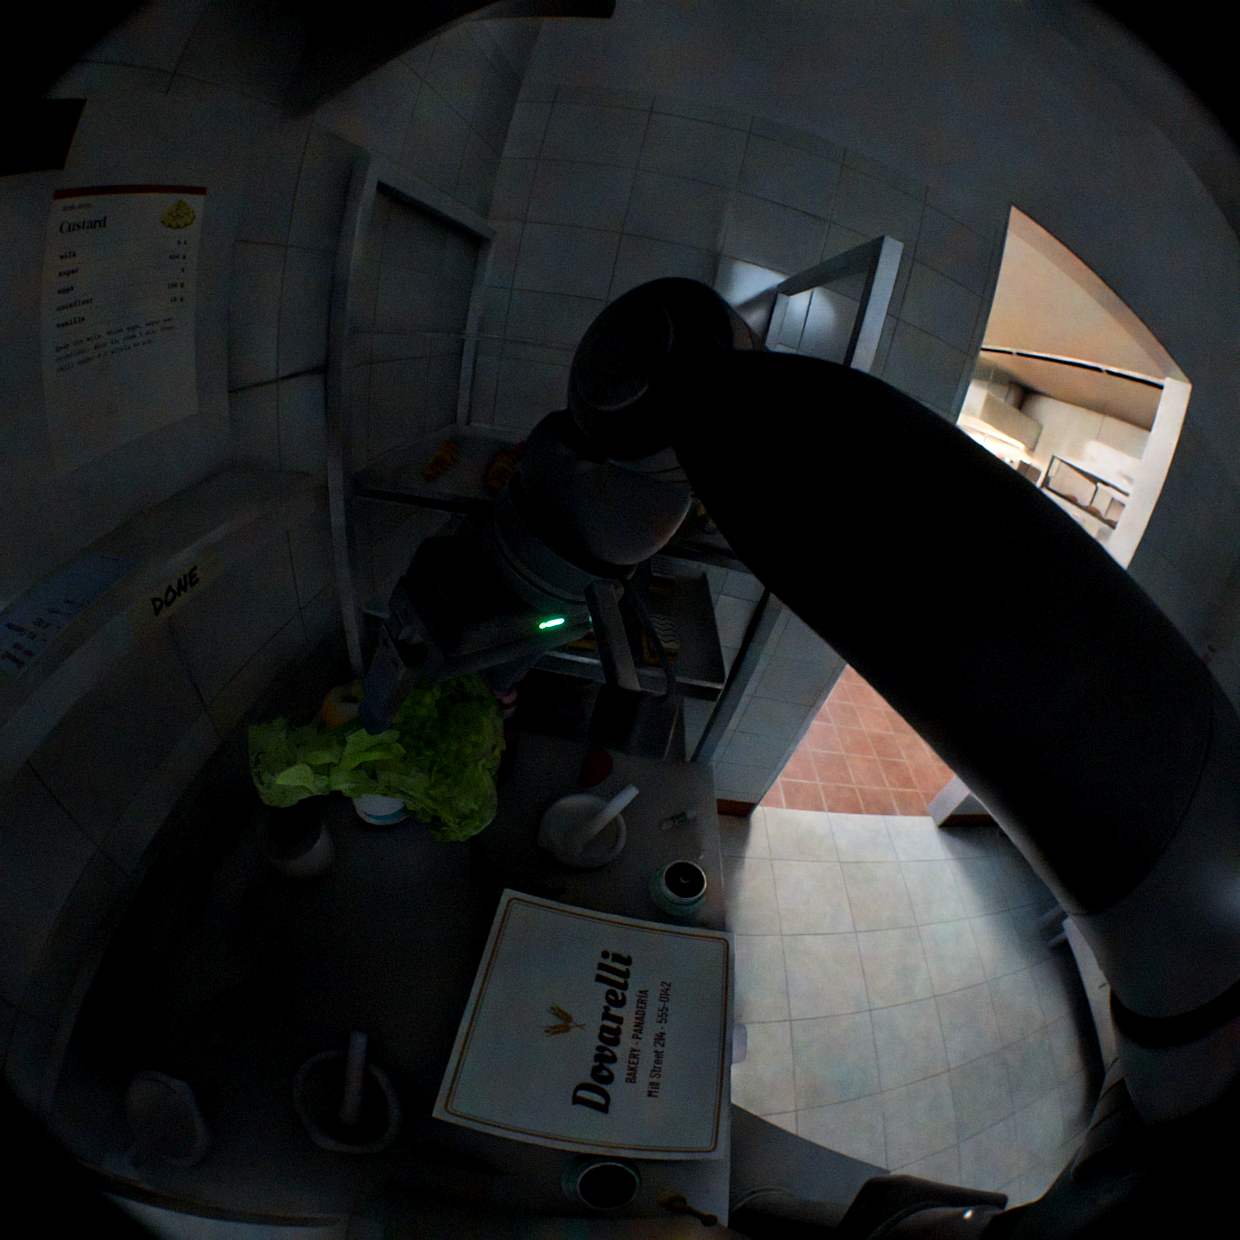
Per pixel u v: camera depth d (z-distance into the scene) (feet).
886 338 2.541
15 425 0.308
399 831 1.546
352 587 1.994
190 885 0.969
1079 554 0.222
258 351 1.080
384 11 0.399
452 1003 1.066
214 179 0.519
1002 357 13.781
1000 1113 1.726
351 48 0.473
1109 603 0.201
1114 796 0.177
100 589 0.517
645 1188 0.620
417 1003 1.032
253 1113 0.492
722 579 3.651
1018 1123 1.497
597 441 0.497
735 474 0.378
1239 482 2.078
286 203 0.857
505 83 1.557
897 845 5.169
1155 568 3.019
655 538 0.623
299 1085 0.588
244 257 0.826
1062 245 1.747
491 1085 0.678
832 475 0.319
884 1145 1.847
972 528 0.258
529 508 0.593
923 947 3.843
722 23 1.321
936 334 2.452
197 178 0.466
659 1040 0.848
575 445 0.534
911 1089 2.345
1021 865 4.844
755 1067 2.765
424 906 1.327
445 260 2.061
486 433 2.935
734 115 1.806
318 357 1.406
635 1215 0.530
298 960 1.004
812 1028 3.098
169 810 0.981
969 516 0.261
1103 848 0.180
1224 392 1.661
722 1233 0.380
